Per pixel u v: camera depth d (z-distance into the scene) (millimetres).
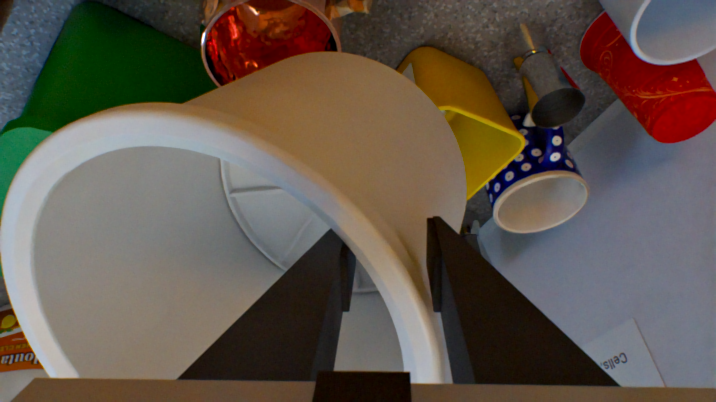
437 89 413
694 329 434
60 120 313
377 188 175
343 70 242
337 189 143
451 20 443
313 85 215
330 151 172
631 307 488
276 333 105
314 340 102
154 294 264
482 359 94
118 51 378
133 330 247
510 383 87
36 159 170
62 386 61
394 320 156
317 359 100
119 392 60
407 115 234
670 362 447
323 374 60
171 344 259
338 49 334
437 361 155
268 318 111
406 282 147
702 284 435
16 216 184
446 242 150
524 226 529
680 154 474
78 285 224
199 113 148
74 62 347
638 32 394
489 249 684
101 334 233
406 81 265
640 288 484
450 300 124
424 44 459
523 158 480
